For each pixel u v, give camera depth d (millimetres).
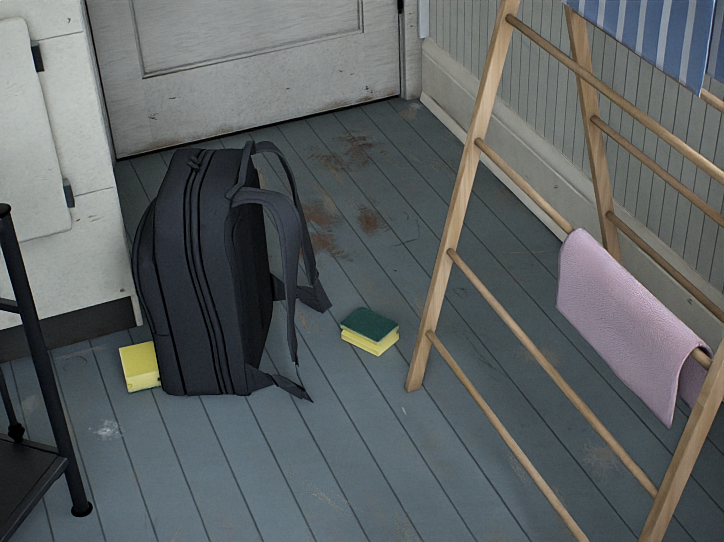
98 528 1970
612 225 2157
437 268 2077
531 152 2676
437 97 3125
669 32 1497
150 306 2096
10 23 1896
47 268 2212
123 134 2956
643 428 2112
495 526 1936
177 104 2969
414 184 2847
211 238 2001
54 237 2181
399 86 3203
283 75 3043
